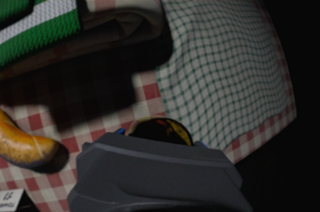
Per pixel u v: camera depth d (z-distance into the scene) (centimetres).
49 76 19.0
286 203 152.5
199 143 15.7
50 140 16.8
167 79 23.9
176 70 24.7
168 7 25.3
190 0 27.0
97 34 17.9
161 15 18.4
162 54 24.4
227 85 28.5
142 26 21.5
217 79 27.8
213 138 26.7
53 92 19.1
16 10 7.7
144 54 23.8
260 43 33.6
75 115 20.0
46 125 18.5
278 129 33.9
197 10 27.0
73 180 19.0
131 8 14.2
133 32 21.4
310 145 136.6
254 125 30.4
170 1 25.6
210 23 28.5
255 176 127.0
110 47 21.2
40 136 16.9
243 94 29.7
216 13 29.4
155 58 23.8
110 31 18.6
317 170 135.6
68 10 10.0
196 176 7.1
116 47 22.5
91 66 21.2
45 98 18.7
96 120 21.0
